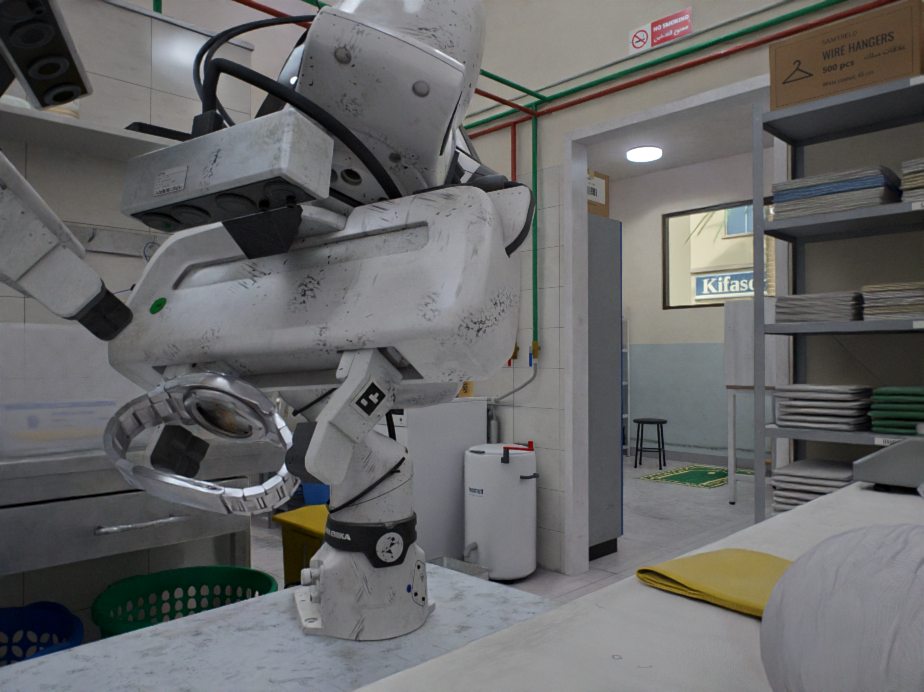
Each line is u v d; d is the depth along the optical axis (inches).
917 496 38.29
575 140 129.25
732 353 191.03
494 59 144.28
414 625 34.14
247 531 81.61
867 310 80.52
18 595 65.06
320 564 34.96
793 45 87.06
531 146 136.82
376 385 9.78
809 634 10.80
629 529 164.04
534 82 136.36
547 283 133.67
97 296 8.73
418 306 9.42
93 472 47.95
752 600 20.82
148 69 73.99
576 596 117.86
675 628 19.71
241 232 11.04
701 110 113.44
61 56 10.34
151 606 67.65
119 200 71.83
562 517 130.63
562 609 21.31
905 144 90.26
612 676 16.73
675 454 273.47
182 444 10.95
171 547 75.30
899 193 86.37
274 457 57.81
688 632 19.41
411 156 11.98
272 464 57.68
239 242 11.21
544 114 132.83
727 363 191.63
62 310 8.35
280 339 10.45
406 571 34.42
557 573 130.55
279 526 167.34
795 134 96.36
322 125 10.68
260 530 163.41
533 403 136.00
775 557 24.97
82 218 69.32
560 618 20.52
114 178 71.49
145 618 67.04
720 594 21.36
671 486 218.99
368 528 33.38
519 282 10.55
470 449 129.10
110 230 70.75
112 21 71.43
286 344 10.38
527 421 137.08
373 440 33.80
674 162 266.71
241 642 32.64
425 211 10.58
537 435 135.20
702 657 17.83
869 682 9.11
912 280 89.62
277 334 10.53
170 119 75.62
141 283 13.05
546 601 38.18
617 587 23.27
